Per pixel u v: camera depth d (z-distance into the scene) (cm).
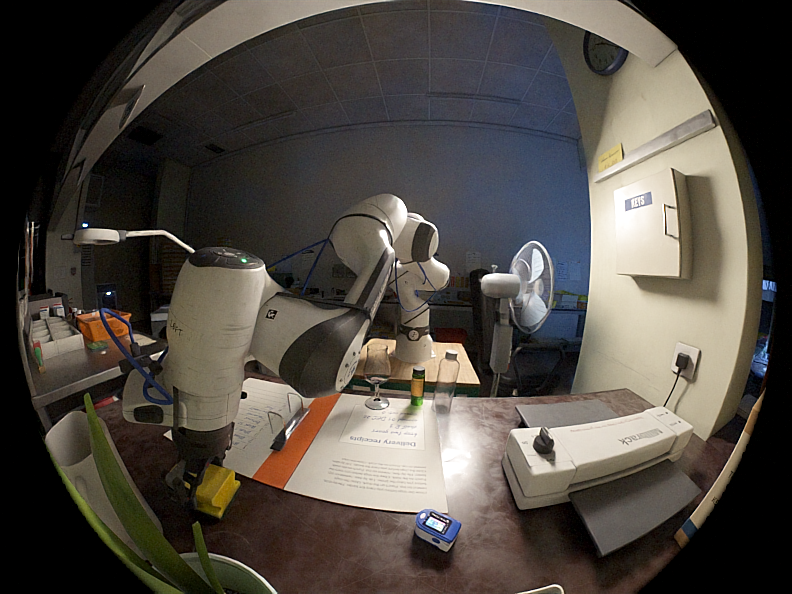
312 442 37.6
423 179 295.1
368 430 42.9
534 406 44.4
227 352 16.6
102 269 236.3
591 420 35.5
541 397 53.8
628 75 32.1
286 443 36.1
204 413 15.8
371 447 37.8
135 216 299.7
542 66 140.6
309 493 25.9
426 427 44.3
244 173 326.6
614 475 20.4
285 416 44.5
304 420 44.1
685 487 10.0
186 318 13.9
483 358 142.1
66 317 57.6
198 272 14.2
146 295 353.0
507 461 29.9
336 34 128.5
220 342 15.8
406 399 55.8
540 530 18.3
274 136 301.0
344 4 29.1
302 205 320.6
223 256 16.4
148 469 19.3
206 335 14.8
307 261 329.1
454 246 301.6
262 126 267.0
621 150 50.4
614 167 55.1
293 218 324.8
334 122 283.5
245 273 16.6
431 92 218.1
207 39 27.2
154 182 328.1
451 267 305.5
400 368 79.3
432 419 47.2
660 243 37.4
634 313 54.2
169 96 138.4
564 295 230.1
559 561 12.7
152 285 283.3
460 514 23.5
